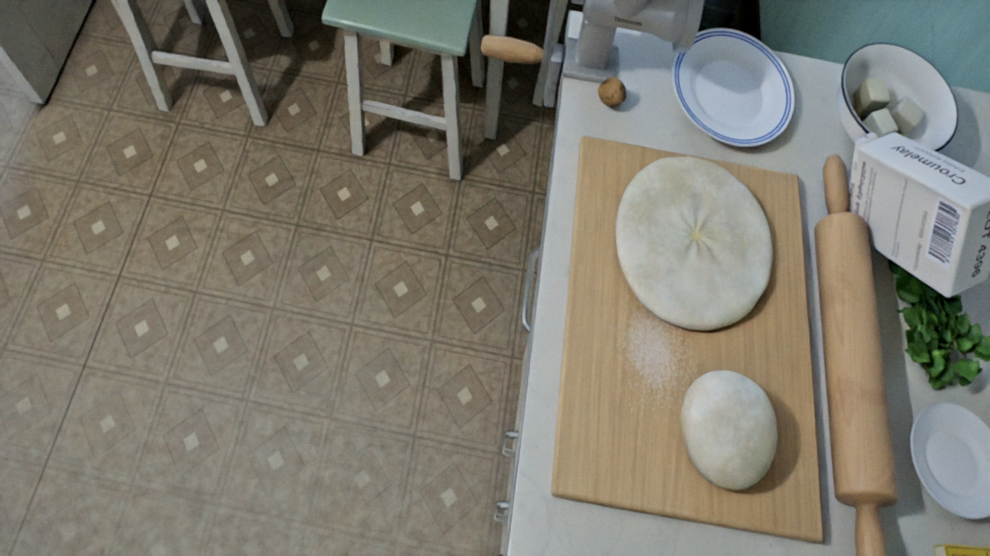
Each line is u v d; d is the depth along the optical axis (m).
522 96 1.900
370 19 1.402
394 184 1.764
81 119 1.788
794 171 0.810
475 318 1.630
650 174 0.754
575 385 0.673
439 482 1.475
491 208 1.753
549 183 0.783
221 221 1.693
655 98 0.841
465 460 1.497
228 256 1.656
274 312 1.606
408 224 1.720
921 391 0.709
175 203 1.705
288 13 1.896
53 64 1.803
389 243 1.696
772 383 0.686
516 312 1.643
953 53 0.999
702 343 0.699
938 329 0.710
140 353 1.548
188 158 1.759
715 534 0.640
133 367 1.534
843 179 0.761
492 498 1.468
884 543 0.608
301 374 1.551
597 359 0.685
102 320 1.574
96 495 1.421
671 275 0.707
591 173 0.773
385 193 1.752
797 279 0.735
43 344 1.543
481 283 1.667
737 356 0.695
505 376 1.578
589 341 0.692
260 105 1.767
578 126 0.817
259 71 1.883
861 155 0.724
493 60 1.594
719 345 0.699
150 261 1.639
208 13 1.954
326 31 1.952
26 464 1.437
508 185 1.783
